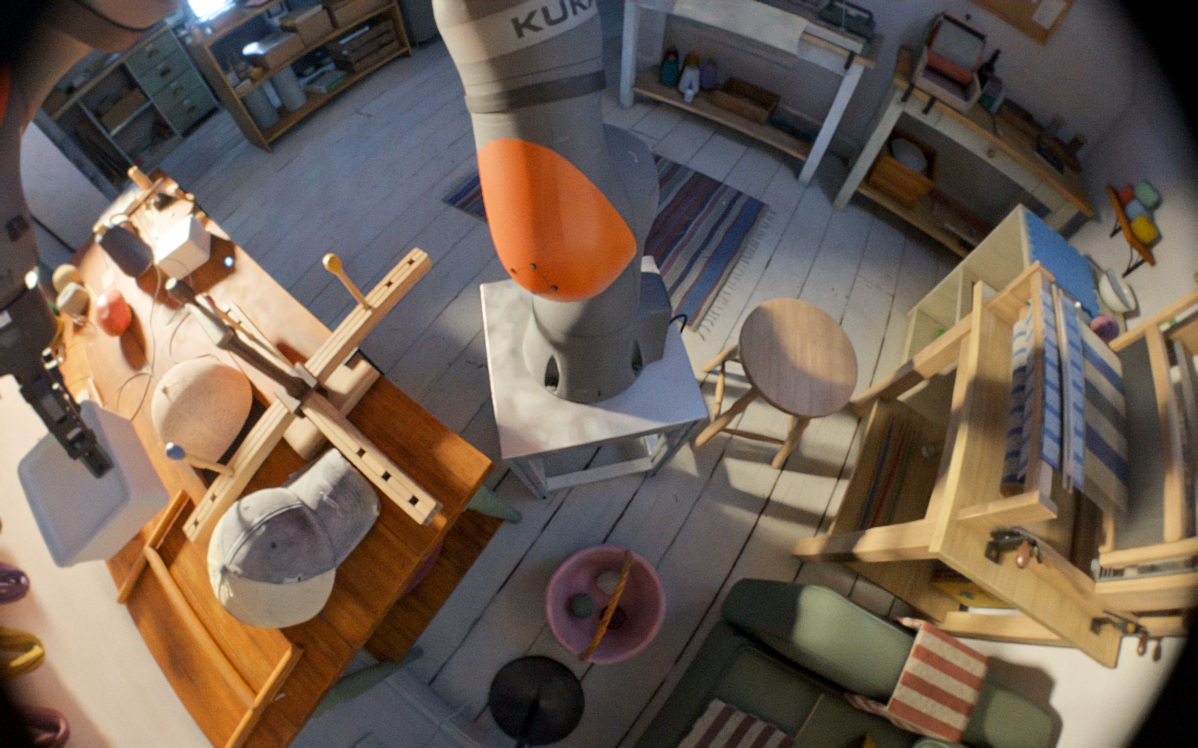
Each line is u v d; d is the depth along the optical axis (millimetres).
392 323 1507
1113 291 668
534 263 395
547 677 996
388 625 902
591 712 971
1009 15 872
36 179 930
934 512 636
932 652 501
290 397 513
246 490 521
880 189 1588
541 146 320
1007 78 1070
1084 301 699
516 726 934
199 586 453
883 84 1503
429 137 2013
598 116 328
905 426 1129
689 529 1190
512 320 822
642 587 1081
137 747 261
